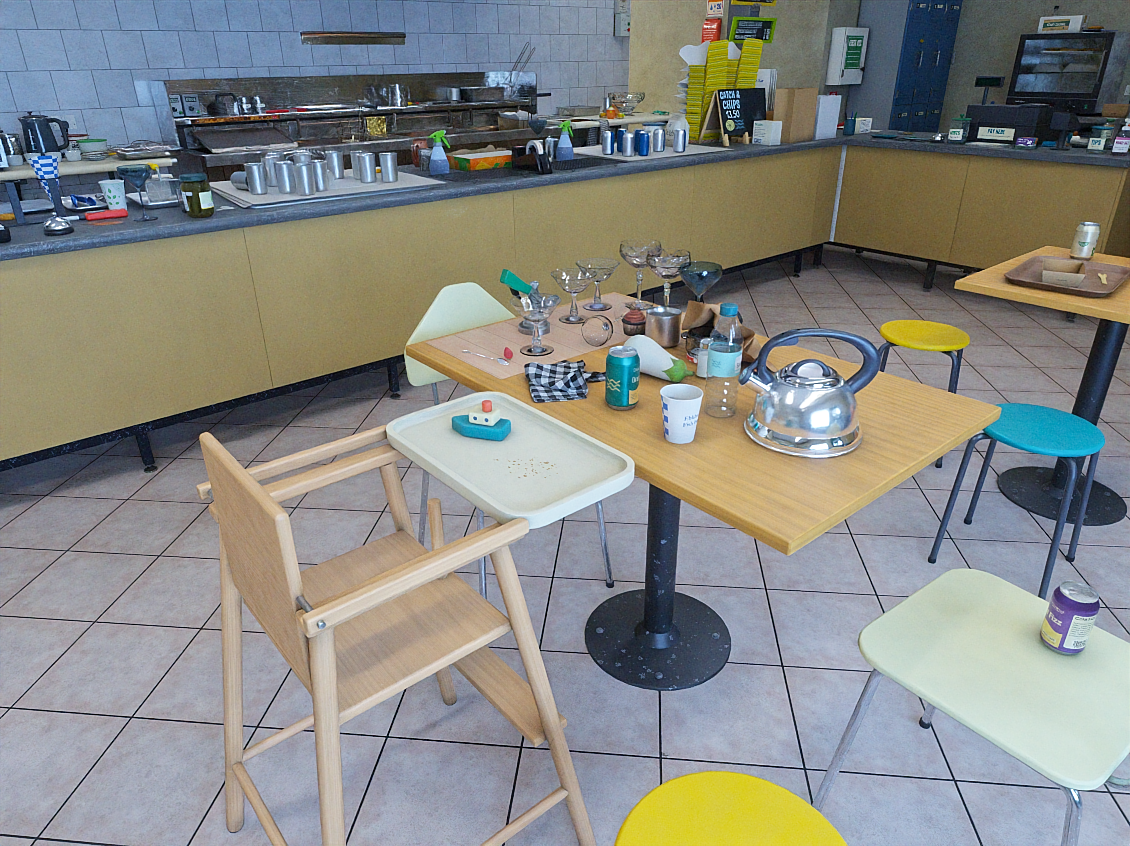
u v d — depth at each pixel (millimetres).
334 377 3167
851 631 1998
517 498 1172
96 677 1878
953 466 2786
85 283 2441
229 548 1168
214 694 1823
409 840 1478
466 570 2253
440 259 3258
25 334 2381
